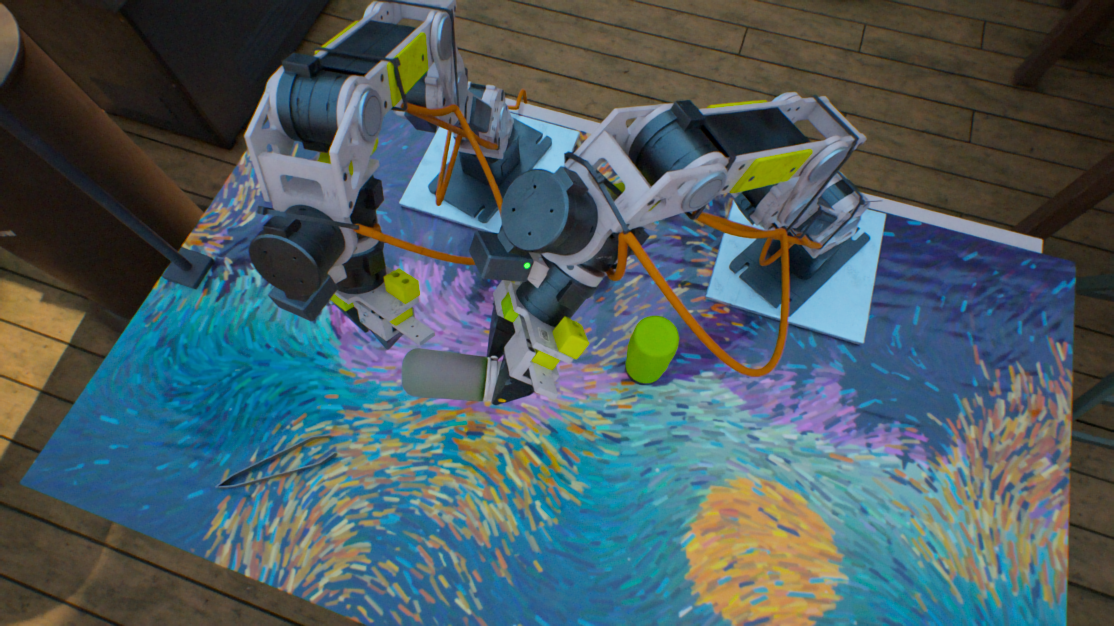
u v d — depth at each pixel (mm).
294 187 513
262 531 847
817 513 845
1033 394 906
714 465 872
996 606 797
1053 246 1853
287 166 478
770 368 547
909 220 1025
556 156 1075
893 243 1009
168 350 955
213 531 849
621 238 450
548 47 2203
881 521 840
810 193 637
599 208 468
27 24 1745
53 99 1206
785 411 901
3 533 1577
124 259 1488
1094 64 2125
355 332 962
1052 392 907
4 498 1611
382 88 525
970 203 1916
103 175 1340
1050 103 2063
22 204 1240
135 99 1925
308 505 860
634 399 912
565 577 818
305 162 475
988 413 896
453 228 1034
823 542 830
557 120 1124
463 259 578
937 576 812
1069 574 1500
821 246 828
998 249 1001
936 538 830
